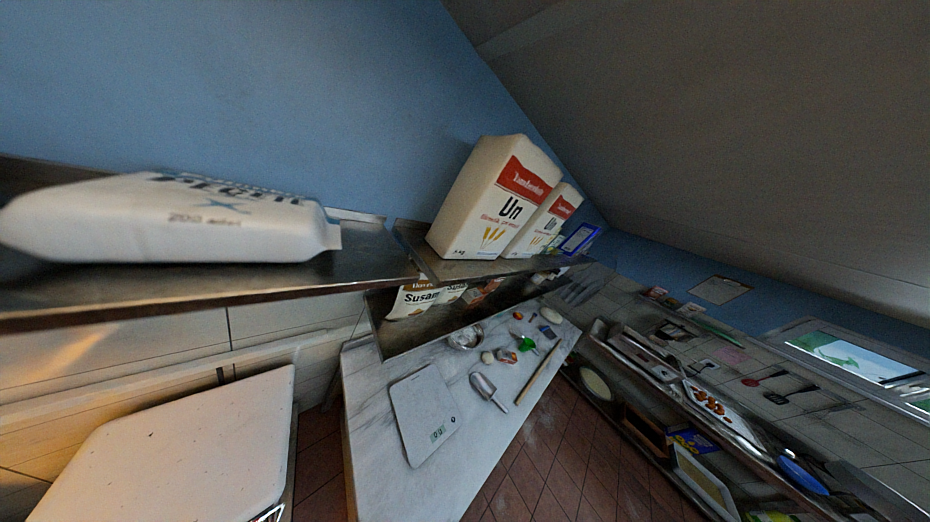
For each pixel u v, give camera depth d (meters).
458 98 0.337
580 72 0.267
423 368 0.792
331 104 0.256
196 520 0.316
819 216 0.386
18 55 0.146
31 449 0.364
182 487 0.337
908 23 0.128
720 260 1.449
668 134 0.321
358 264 0.244
